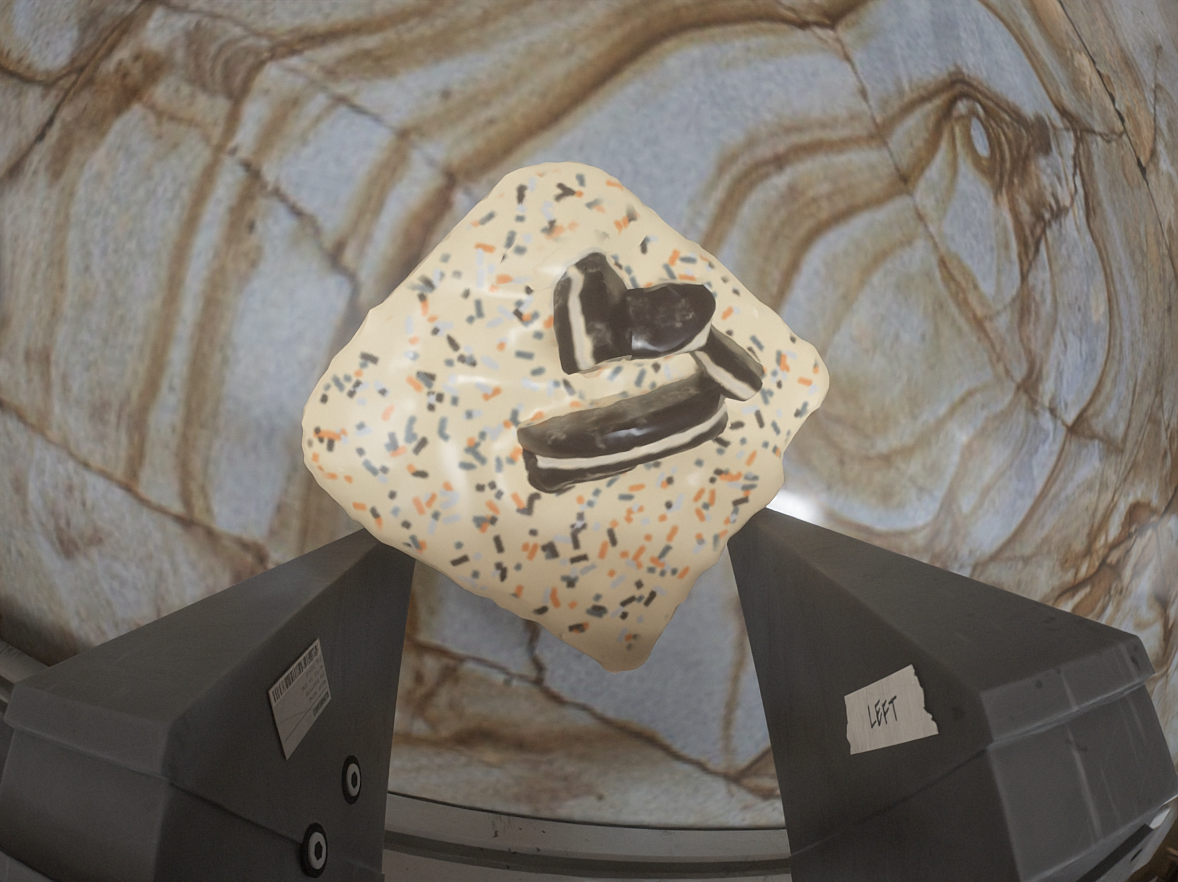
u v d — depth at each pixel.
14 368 0.116
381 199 0.131
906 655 0.056
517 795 0.158
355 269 0.133
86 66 0.107
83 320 0.119
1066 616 0.052
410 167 0.132
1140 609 0.211
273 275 0.129
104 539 0.127
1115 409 0.186
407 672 0.147
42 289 0.115
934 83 0.153
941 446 0.168
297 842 0.058
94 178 0.114
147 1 0.108
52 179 0.111
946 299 0.162
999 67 0.157
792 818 0.085
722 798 0.171
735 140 0.144
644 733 0.162
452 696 0.150
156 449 0.128
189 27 0.113
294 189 0.127
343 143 0.128
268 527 0.136
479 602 0.148
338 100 0.126
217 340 0.128
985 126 0.158
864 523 0.165
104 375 0.123
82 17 0.103
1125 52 0.171
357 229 0.131
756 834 0.171
